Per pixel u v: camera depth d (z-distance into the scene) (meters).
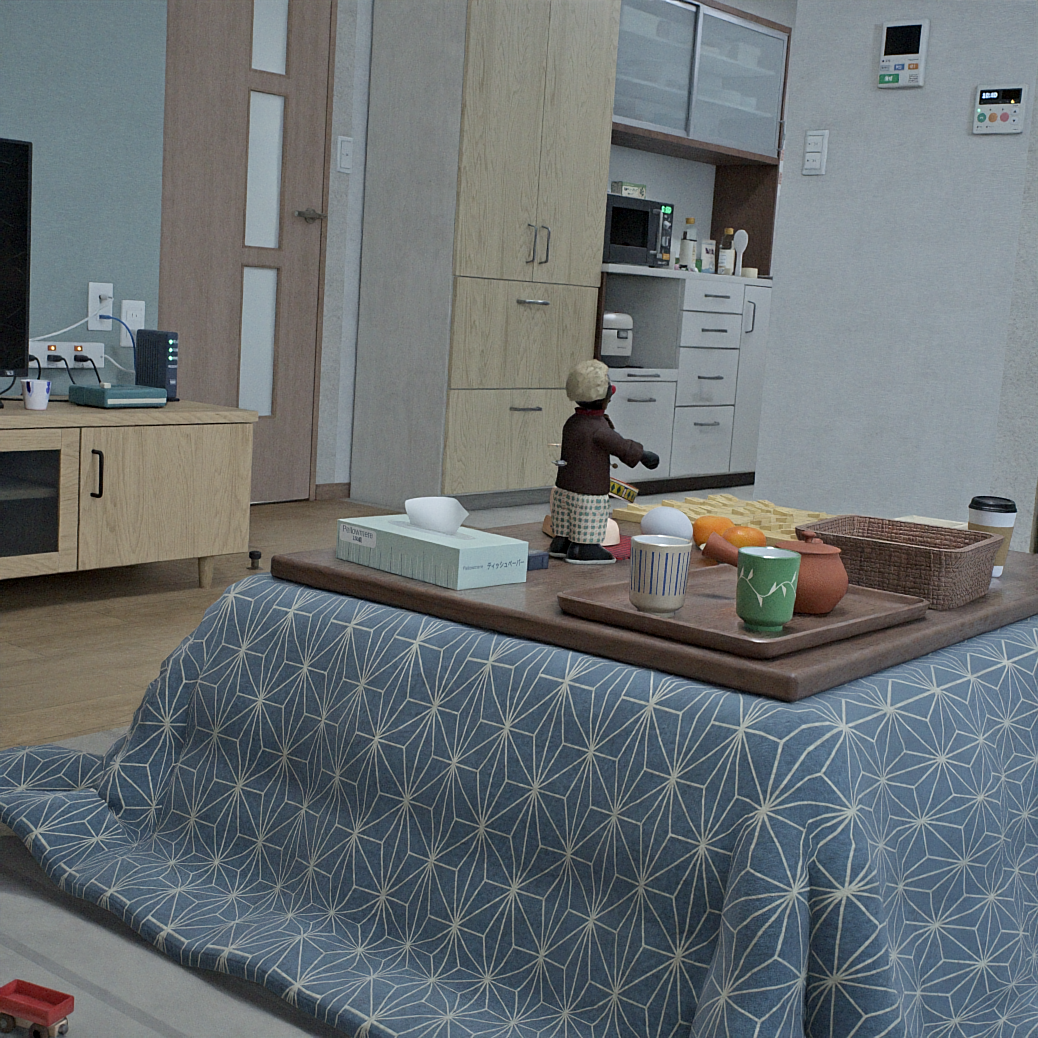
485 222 5.032
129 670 2.843
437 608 1.723
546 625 1.626
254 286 4.926
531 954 1.499
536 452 5.417
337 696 1.718
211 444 3.508
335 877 1.642
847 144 4.045
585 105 5.344
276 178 4.930
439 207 4.983
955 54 3.831
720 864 1.375
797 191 4.153
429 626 1.696
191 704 1.848
